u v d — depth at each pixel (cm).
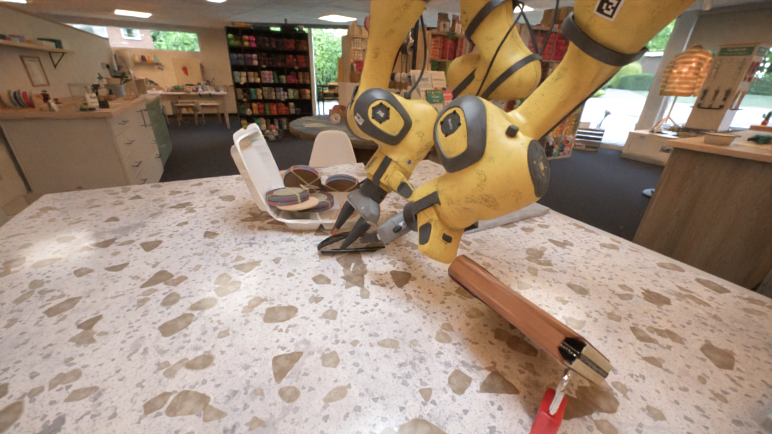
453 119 40.8
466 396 35.7
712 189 181.8
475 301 51.1
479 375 38.3
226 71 877.7
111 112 207.0
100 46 405.4
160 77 816.5
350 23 685.2
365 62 63.2
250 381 36.7
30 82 232.4
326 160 210.4
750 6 420.5
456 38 471.4
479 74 73.1
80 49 338.4
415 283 55.1
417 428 32.3
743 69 274.2
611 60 34.3
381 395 35.6
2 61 205.6
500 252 65.9
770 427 32.9
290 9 559.5
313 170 82.8
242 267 58.1
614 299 52.6
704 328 46.9
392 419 33.1
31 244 63.5
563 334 28.7
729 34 443.7
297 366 38.8
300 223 70.5
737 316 49.6
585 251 67.3
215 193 93.1
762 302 53.0
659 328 46.6
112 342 41.4
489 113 39.4
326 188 86.1
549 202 323.0
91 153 212.0
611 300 52.3
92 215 76.8
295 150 510.2
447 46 470.8
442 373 38.4
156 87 694.2
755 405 35.7
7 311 46.0
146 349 40.5
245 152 72.0
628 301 52.2
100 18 724.7
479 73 73.1
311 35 722.0
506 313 33.4
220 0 501.8
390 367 39.0
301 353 40.6
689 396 36.5
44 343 40.9
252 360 39.4
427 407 34.4
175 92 636.1
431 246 42.5
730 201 176.1
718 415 34.5
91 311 46.5
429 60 477.0
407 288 53.8
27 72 229.8
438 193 43.1
